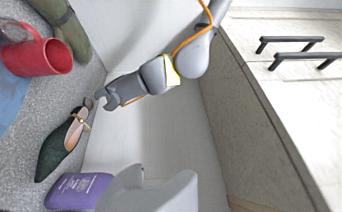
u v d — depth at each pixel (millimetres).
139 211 103
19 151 243
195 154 458
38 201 271
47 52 284
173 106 576
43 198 284
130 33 527
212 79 455
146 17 476
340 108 206
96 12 447
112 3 426
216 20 217
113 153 465
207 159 447
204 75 540
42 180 262
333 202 128
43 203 282
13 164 230
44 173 267
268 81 235
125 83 284
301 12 427
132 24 495
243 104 281
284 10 435
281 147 187
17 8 247
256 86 239
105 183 318
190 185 140
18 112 246
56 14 302
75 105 429
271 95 216
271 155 206
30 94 275
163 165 440
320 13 426
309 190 148
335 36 347
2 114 218
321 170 148
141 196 121
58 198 285
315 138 171
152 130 514
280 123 190
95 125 530
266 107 217
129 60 651
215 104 441
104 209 106
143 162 446
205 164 438
